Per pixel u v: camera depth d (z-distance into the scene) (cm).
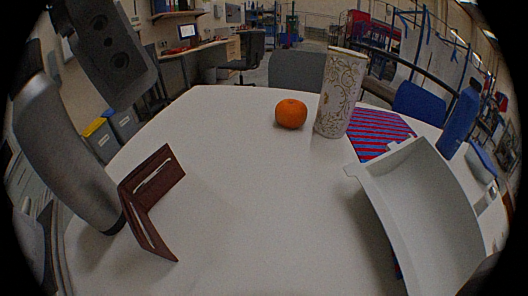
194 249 13.7
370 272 10.9
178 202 17.8
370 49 96.5
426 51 118.2
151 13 125.7
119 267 10.1
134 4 93.6
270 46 520.0
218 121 30.9
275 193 19.0
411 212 13.9
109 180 13.4
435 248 8.9
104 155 106.4
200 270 12.1
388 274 10.1
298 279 11.7
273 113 32.9
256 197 18.6
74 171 7.6
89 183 9.6
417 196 14.4
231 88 44.2
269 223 16.2
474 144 16.5
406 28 144.8
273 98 38.5
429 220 11.6
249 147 25.2
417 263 8.9
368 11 625.6
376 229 14.4
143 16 117.1
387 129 29.1
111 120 109.2
